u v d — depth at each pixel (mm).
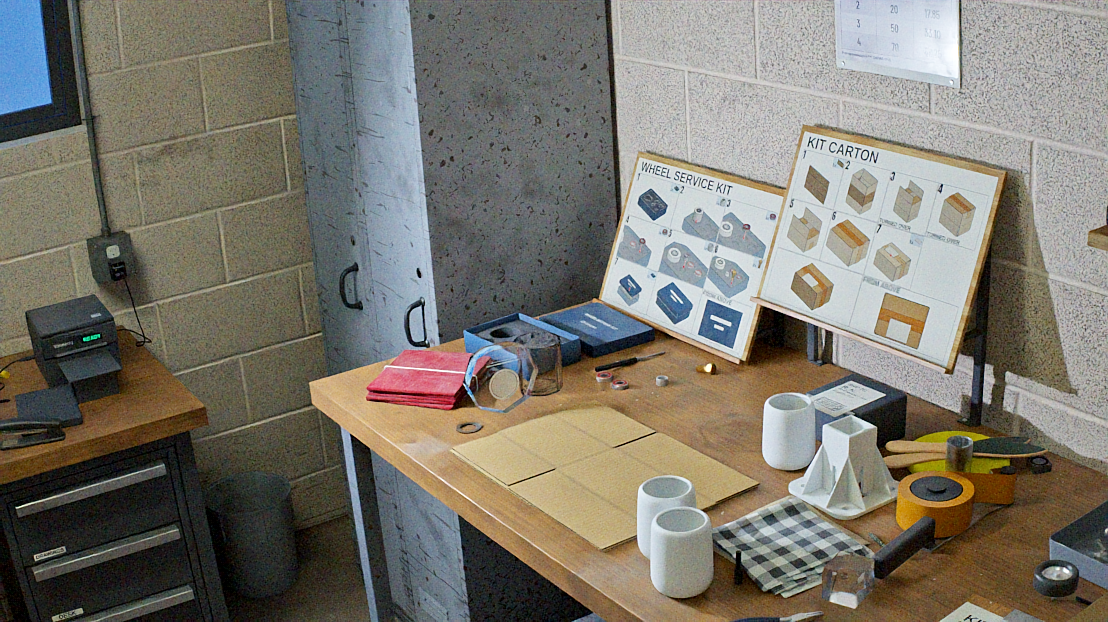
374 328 2833
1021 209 1881
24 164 2958
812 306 2142
